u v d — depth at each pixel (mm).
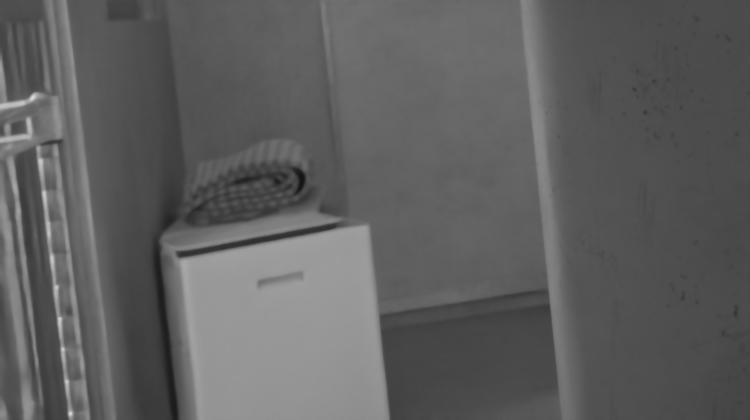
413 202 5952
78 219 3978
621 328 786
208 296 4112
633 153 772
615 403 793
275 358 4163
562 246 811
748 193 761
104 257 4114
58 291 1750
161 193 5257
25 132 3576
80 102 4012
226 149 5945
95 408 4009
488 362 5185
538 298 5981
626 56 768
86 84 4120
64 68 3980
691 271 767
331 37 5913
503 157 5941
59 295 1750
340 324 4205
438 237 5960
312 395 4192
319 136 5942
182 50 5922
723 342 767
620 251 781
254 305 4144
